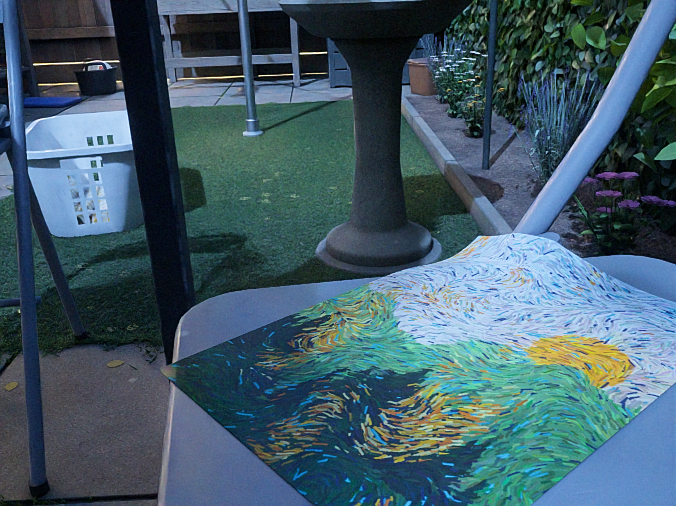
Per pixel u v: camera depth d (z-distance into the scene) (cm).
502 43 325.6
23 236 99.4
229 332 42.9
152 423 108.8
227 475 30.3
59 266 122.4
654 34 47.0
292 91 441.6
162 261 64.7
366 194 163.5
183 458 31.6
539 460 30.4
